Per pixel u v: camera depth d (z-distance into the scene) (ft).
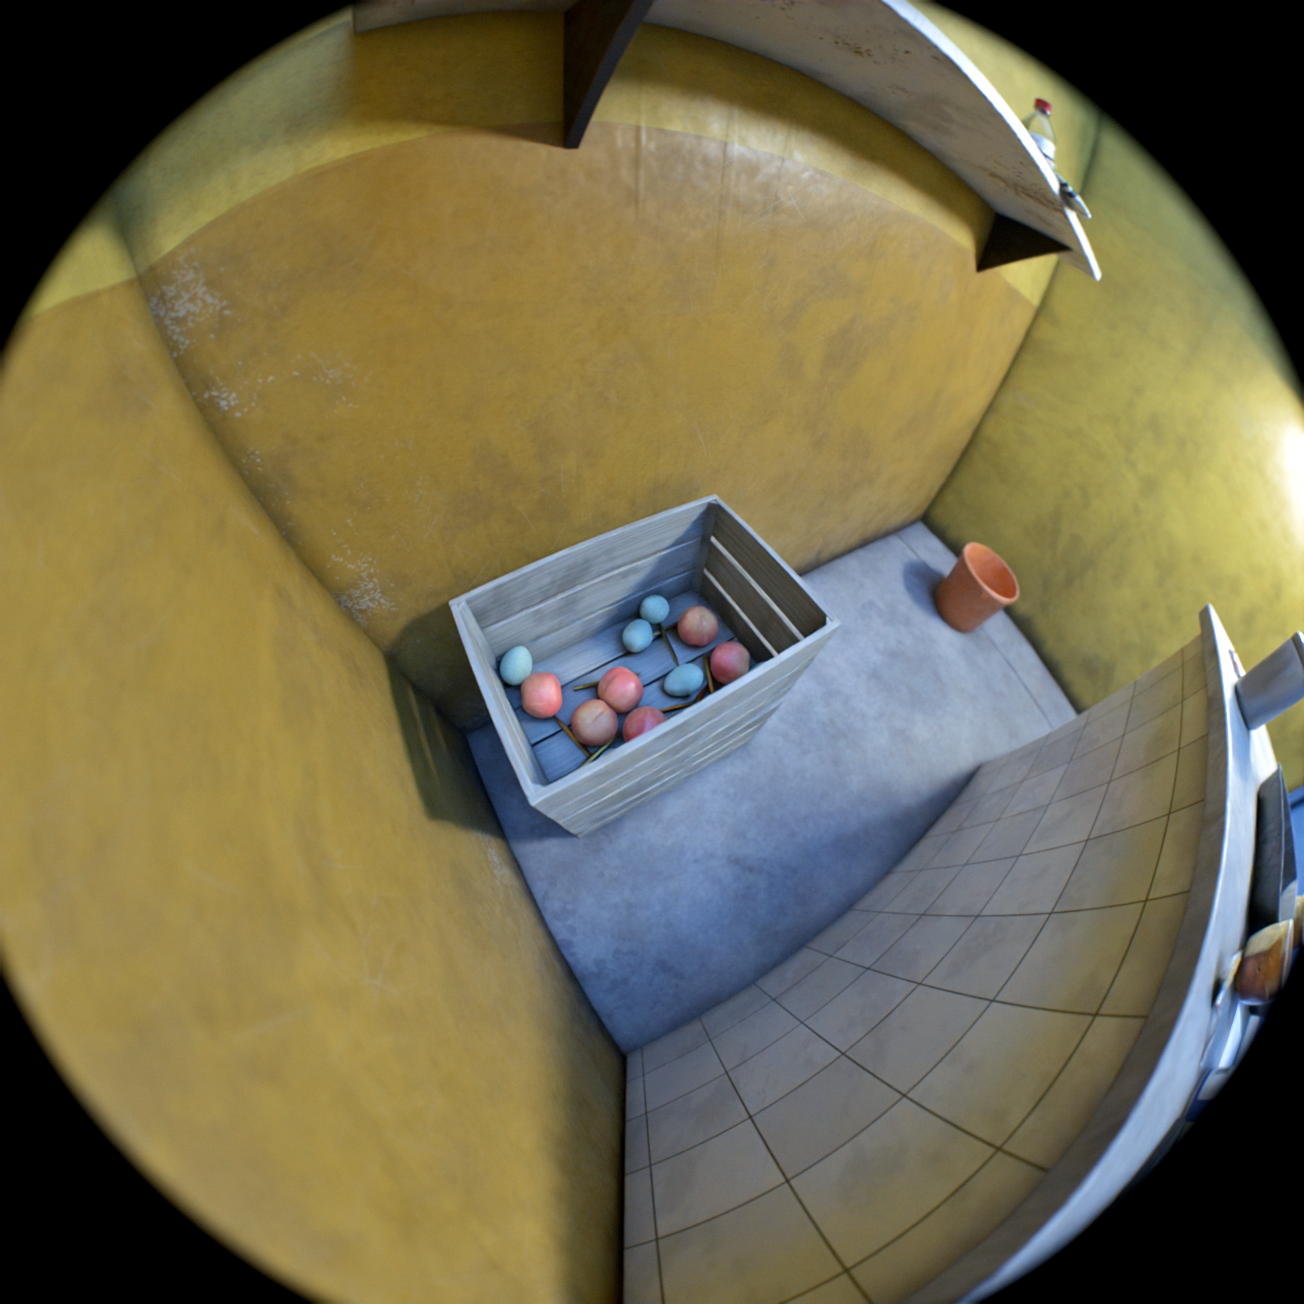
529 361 1.261
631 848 2.901
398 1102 0.454
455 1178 0.362
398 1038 0.627
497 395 1.315
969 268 1.417
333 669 1.361
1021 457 3.160
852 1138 0.605
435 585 1.919
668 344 1.460
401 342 0.944
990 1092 0.440
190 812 0.425
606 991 2.349
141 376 0.314
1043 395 2.486
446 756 2.463
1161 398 1.144
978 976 0.977
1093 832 1.047
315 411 0.941
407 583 1.800
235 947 0.374
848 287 1.451
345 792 1.091
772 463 2.500
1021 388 2.693
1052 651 3.716
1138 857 0.664
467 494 1.614
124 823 0.252
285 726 0.896
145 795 0.323
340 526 1.349
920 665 3.798
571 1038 1.601
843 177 0.842
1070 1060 0.314
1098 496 2.415
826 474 2.917
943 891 1.840
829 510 3.438
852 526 3.992
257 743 0.736
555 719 2.400
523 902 2.402
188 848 0.382
